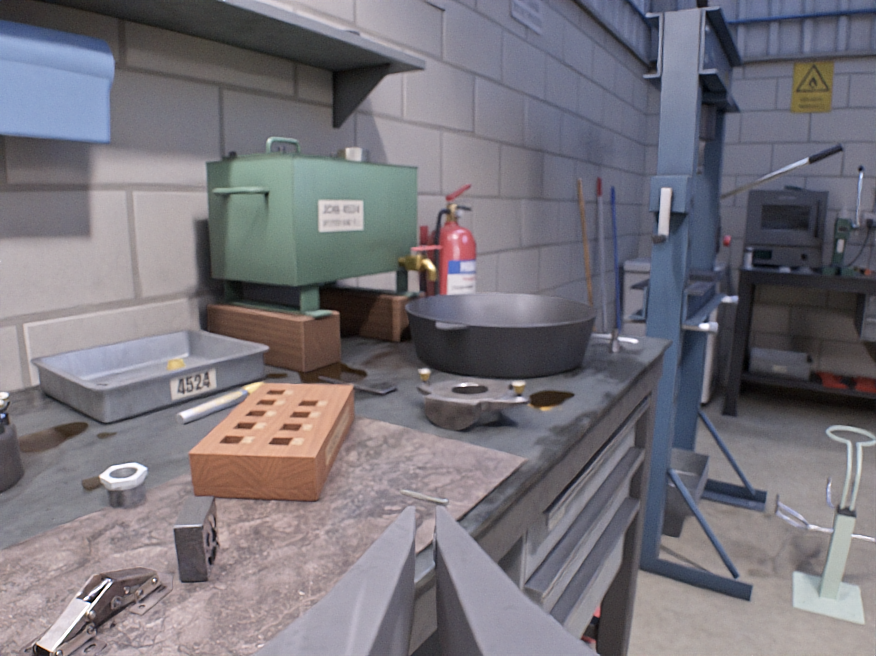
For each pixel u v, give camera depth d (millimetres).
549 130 2430
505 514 566
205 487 513
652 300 1701
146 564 412
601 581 1092
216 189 925
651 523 1811
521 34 2116
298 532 464
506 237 2193
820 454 2726
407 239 1145
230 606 371
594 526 888
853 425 3096
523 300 1184
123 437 655
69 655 315
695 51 1522
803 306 3492
